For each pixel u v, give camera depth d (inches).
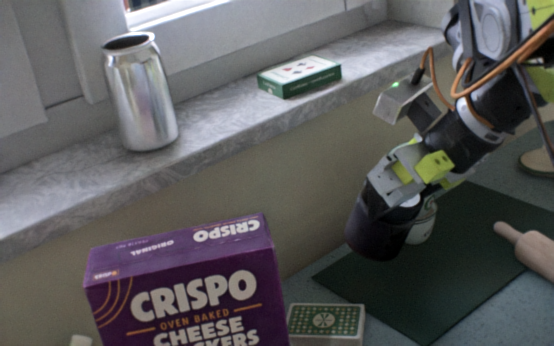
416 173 25.60
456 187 40.12
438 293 31.98
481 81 18.75
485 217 36.98
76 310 28.86
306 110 33.11
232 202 32.57
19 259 26.57
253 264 22.75
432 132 27.02
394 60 36.36
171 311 22.98
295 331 30.34
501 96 24.47
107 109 32.77
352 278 33.85
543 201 37.92
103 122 32.83
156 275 22.31
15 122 29.30
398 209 28.51
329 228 37.51
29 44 29.57
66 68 30.92
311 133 34.54
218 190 31.82
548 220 35.95
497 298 31.39
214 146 30.24
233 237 23.36
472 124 25.43
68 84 31.19
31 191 28.38
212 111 33.46
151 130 29.35
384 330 30.54
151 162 29.29
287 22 37.07
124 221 29.08
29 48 29.62
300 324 30.71
